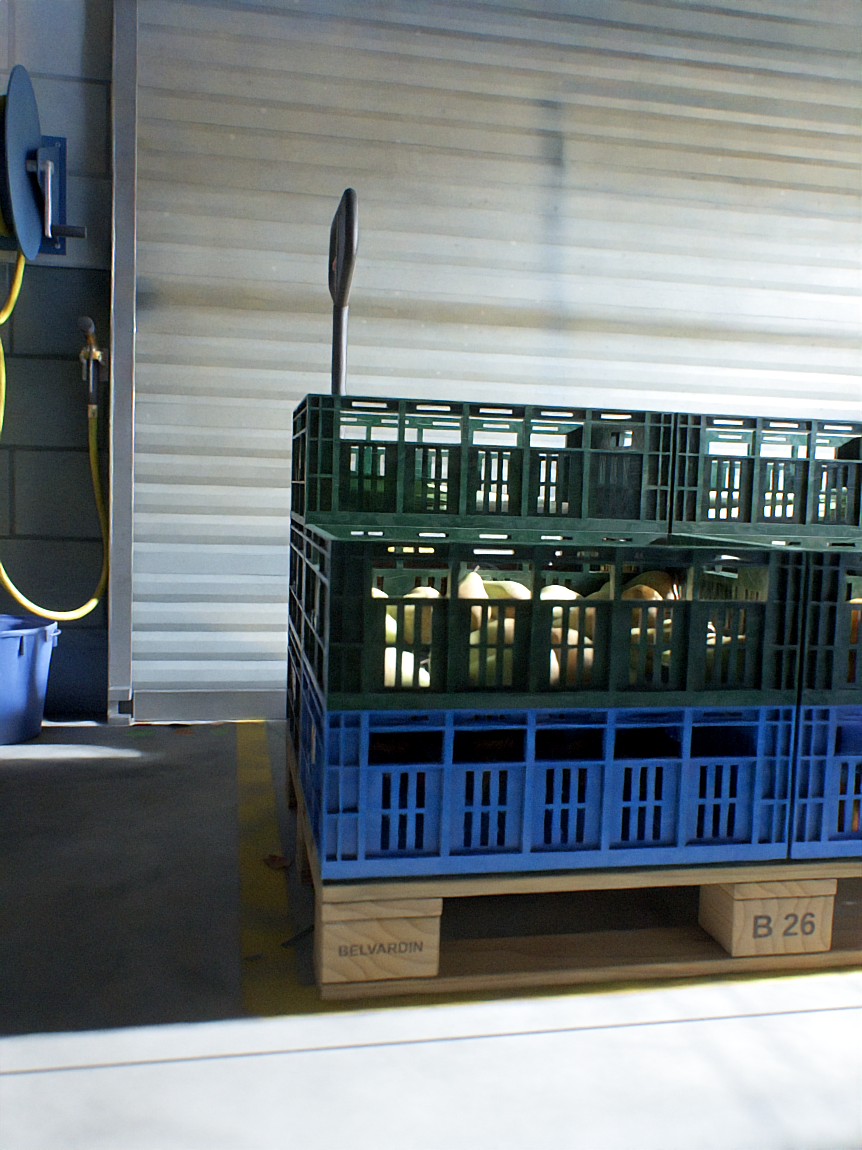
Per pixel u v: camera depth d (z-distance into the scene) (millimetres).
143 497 2473
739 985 1250
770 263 2768
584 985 1237
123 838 1688
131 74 2364
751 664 1255
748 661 1254
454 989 1205
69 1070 1026
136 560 2479
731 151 2727
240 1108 973
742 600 1246
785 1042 1123
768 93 2732
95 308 2473
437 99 2556
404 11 2522
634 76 2654
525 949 1282
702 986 1244
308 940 1335
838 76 2769
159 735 2371
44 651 2290
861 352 2833
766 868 1274
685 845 1254
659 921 1430
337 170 2518
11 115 2028
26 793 1909
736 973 1281
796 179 2761
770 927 1283
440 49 2548
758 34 2713
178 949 1297
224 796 1930
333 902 1169
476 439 2630
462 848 1202
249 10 2452
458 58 2563
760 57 2715
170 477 2483
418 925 1191
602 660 1216
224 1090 1001
